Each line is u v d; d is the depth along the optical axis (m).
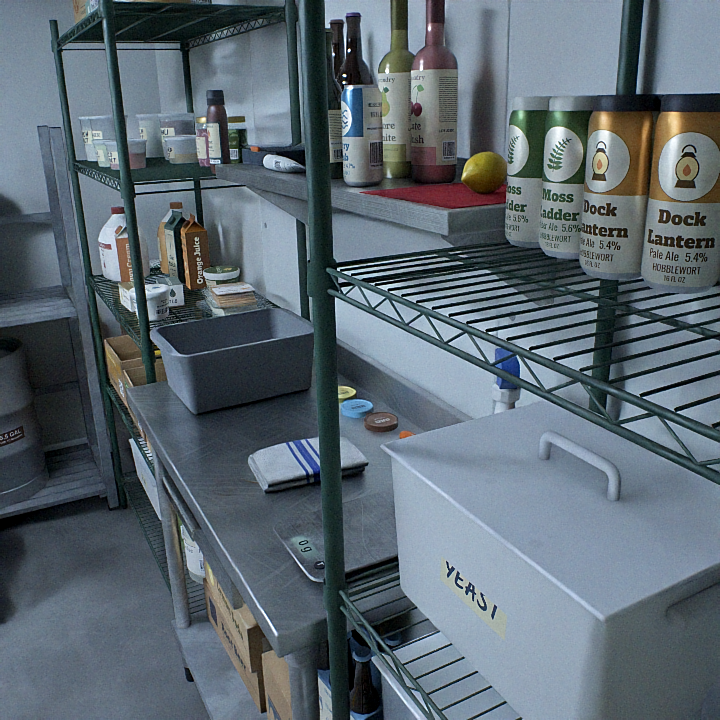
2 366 2.635
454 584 0.745
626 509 0.682
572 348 1.103
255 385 1.633
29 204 2.942
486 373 1.315
